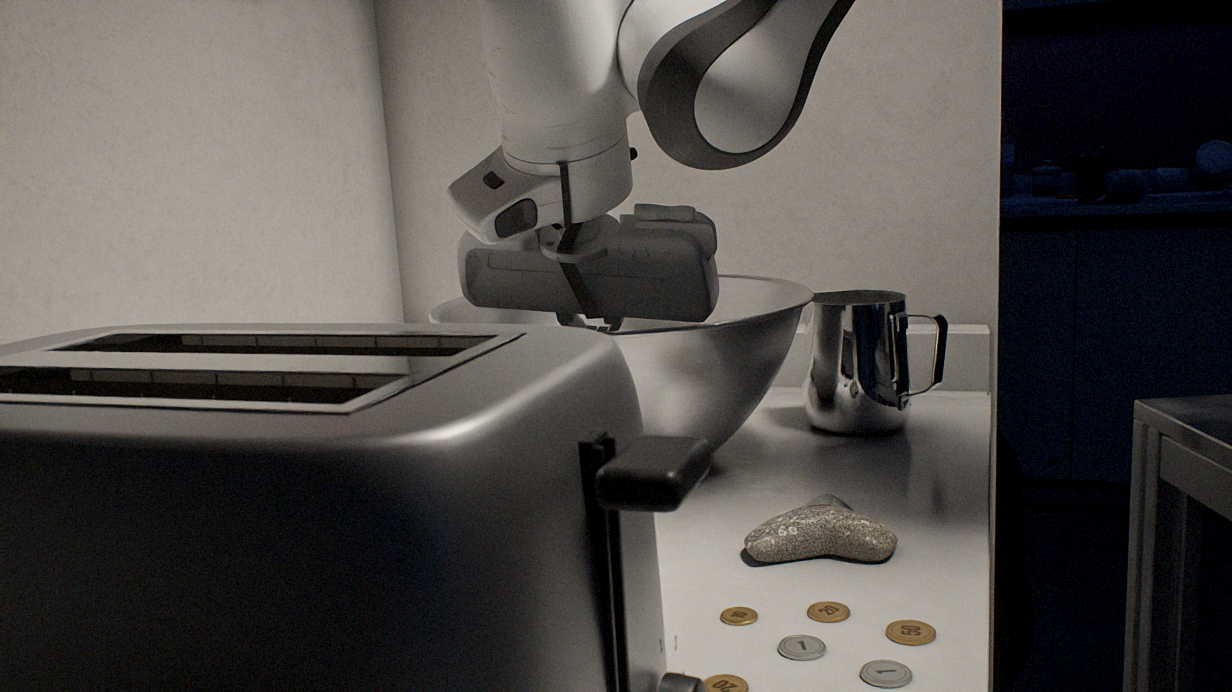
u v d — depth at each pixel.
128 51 0.813
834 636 0.537
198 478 0.247
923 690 0.481
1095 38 3.328
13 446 0.267
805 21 0.613
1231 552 2.731
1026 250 2.961
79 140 0.770
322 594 0.241
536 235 0.782
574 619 0.283
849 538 0.625
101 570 0.259
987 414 0.923
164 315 0.851
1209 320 2.844
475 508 0.246
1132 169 3.266
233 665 0.250
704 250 0.766
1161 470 0.829
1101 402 2.977
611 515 0.306
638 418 0.344
